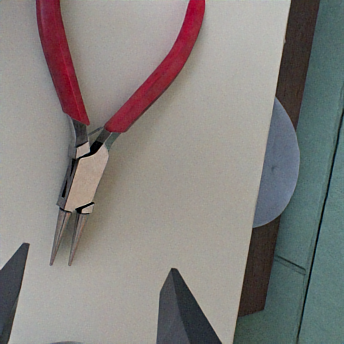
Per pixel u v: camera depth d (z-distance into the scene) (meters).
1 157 0.194
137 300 0.254
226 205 0.277
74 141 0.205
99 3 0.203
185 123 0.245
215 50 0.246
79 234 0.216
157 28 0.223
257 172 0.286
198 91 0.245
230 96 0.259
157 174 0.242
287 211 0.808
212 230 0.275
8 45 0.186
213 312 0.292
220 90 0.254
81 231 0.216
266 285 0.808
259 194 0.568
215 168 0.265
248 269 0.771
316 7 0.721
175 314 0.120
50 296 0.222
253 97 0.269
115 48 0.212
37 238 0.212
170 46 0.229
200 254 0.274
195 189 0.260
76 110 0.200
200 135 0.253
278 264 0.825
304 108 0.777
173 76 0.224
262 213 0.583
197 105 0.247
